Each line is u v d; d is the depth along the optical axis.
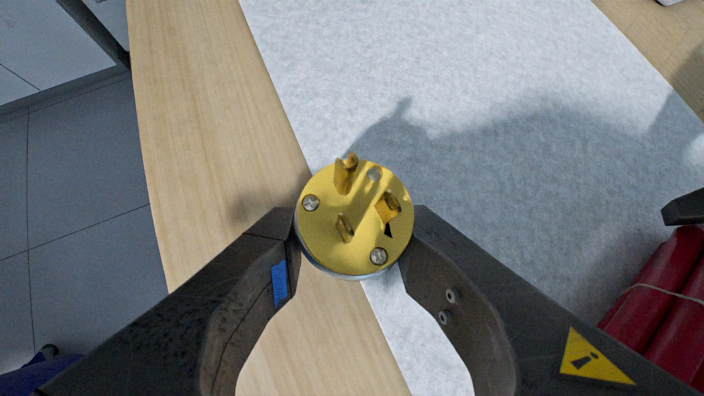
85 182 0.857
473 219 0.123
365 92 0.143
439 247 0.077
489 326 0.057
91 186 0.854
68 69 0.846
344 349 0.106
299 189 0.127
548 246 0.121
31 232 0.789
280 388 0.099
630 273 0.118
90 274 0.762
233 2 0.167
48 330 0.700
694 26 0.197
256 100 0.142
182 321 0.054
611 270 0.118
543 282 0.115
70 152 0.890
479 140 0.138
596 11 0.185
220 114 0.138
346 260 0.074
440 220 0.090
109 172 0.875
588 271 0.118
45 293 0.732
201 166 0.128
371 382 0.102
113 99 0.972
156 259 0.792
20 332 0.691
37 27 0.695
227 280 0.066
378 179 0.083
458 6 0.173
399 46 0.156
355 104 0.140
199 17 0.161
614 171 0.137
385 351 0.106
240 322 0.066
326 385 0.101
